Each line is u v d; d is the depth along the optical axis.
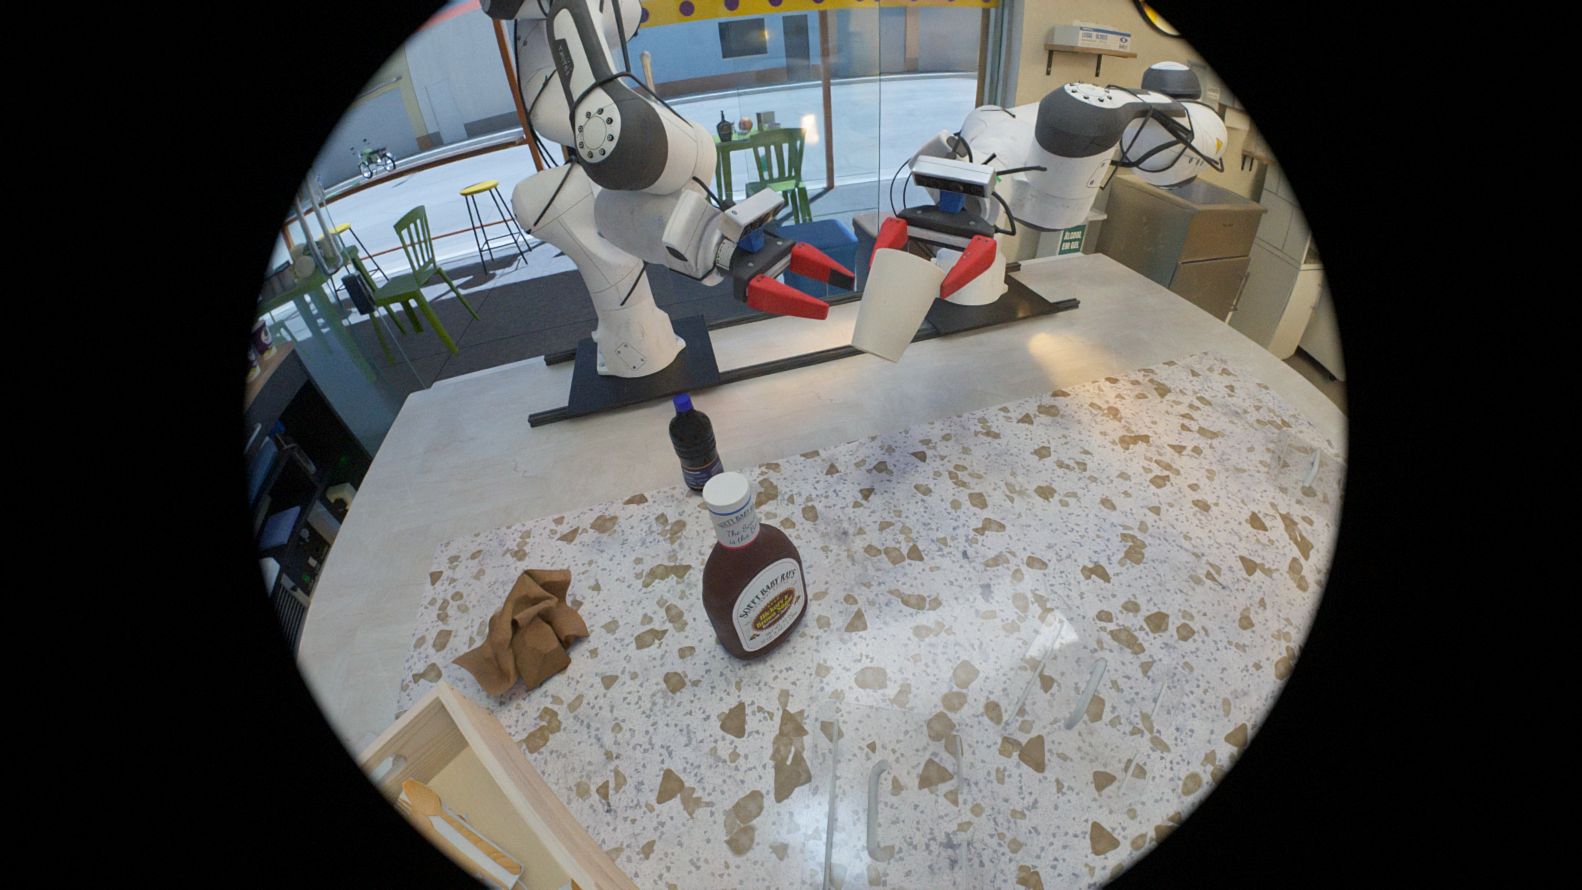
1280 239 1.780
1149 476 0.676
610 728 0.480
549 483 0.771
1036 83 1.426
